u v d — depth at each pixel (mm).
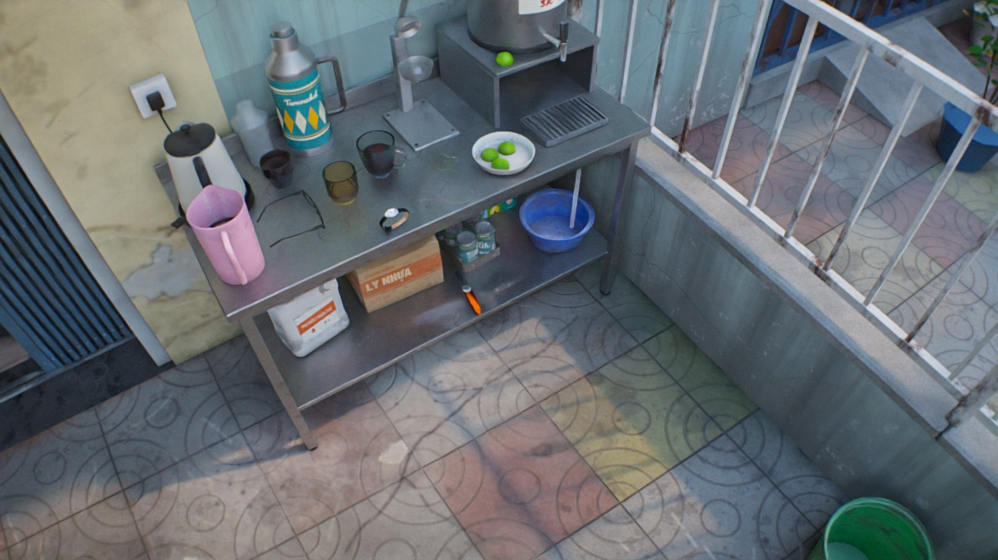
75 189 1599
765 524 1886
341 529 1888
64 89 1416
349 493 1956
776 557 1824
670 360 2237
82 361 2227
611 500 1943
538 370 2217
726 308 2045
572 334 2303
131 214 1746
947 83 1180
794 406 1970
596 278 2451
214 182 1516
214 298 2124
